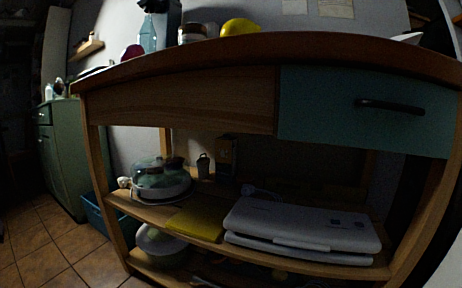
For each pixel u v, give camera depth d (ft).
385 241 1.075
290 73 0.734
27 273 1.392
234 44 0.726
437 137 0.497
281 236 1.079
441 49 2.475
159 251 1.862
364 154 1.822
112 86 1.299
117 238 2.019
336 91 0.675
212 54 0.777
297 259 1.084
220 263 2.232
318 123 0.741
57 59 3.930
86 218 3.364
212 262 2.145
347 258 0.924
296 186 2.004
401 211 3.476
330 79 0.672
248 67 0.856
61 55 4.024
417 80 0.495
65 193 2.884
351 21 1.592
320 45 0.593
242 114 0.931
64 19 3.607
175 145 3.085
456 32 0.759
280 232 1.092
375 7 1.381
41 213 3.087
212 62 0.811
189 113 1.056
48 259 1.917
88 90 1.387
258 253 1.171
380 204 1.967
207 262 2.252
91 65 3.694
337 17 1.648
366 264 0.866
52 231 2.639
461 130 0.424
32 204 3.326
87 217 3.152
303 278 1.901
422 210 0.653
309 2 1.724
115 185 3.923
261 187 2.243
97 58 3.529
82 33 3.680
